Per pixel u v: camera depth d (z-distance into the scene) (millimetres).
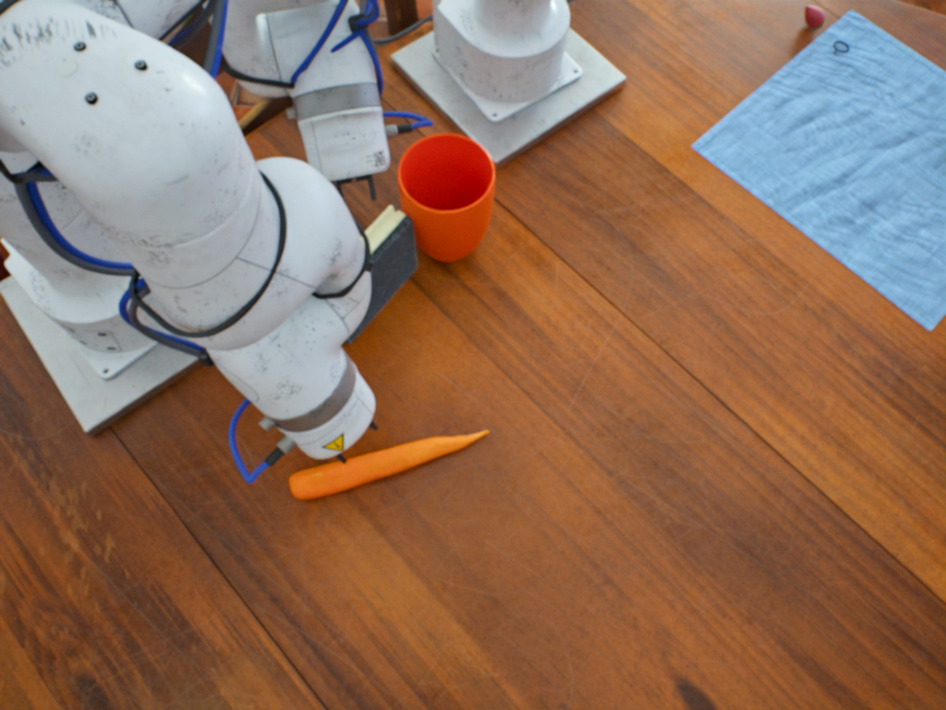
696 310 741
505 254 764
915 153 822
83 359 694
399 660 609
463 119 813
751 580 637
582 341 726
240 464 568
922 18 906
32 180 346
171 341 498
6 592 626
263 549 643
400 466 655
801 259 766
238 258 362
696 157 816
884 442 688
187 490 663
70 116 280
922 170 812
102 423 674
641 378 711
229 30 569
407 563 640
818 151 821
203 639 613
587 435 688
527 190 796
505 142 801
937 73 870
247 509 657
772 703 599
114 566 636
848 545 650
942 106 849
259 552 642
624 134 828
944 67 875
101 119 281
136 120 283
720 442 687
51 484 663
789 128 833
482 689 601
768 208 791
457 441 669
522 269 757
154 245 329
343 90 624
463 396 702
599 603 629
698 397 704
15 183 340
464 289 747
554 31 766
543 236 773
